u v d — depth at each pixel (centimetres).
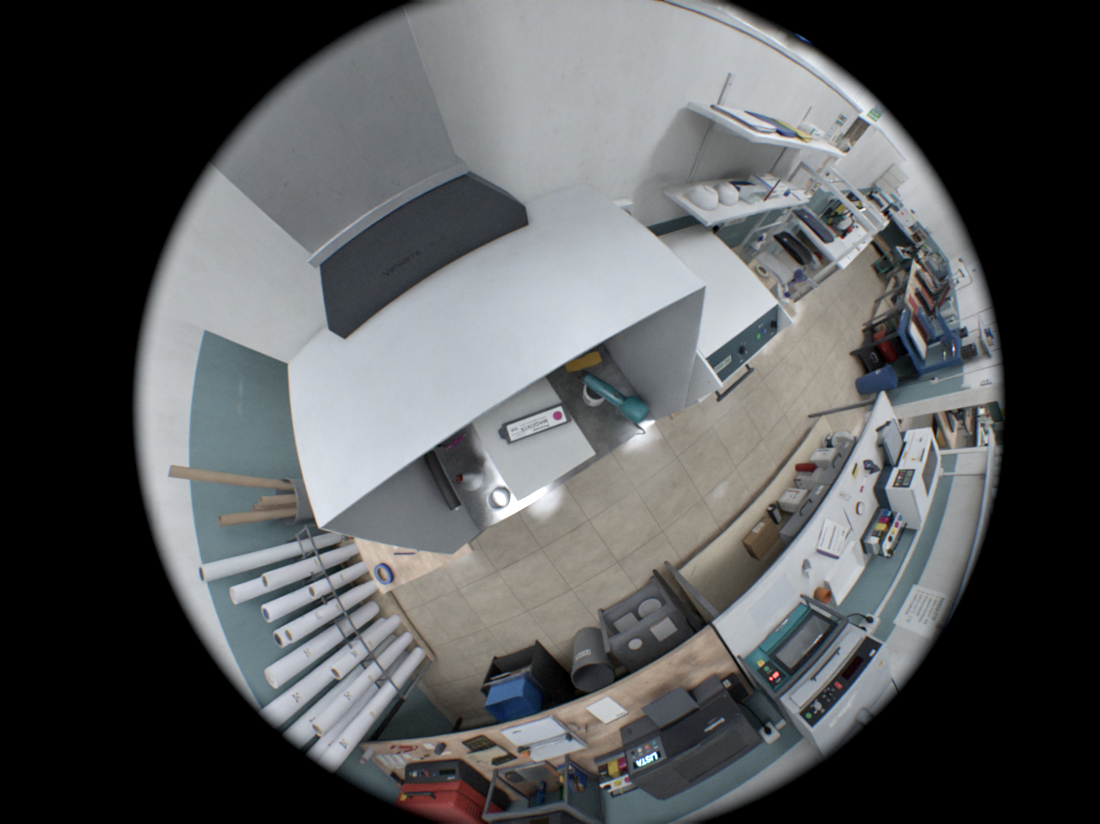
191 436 62.2
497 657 140.5
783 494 150.7
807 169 61.8
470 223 36.8
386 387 36.7
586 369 111.2
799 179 82.5
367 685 74.8
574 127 33.9
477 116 24.5
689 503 171.5
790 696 37.4
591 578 159.5
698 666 71.6
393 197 23.7
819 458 146.3
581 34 15.3
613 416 106.3
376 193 21.8
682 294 40.4
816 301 221.4
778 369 197.1
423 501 71.4
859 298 230.7
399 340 38.7
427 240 34.6
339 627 96.2
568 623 150.1
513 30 12.6
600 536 167.3
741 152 54.2
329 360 38.3
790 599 76.9
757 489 171.8
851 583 71.5
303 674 57.8
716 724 44.3
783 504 144.7
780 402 189.3
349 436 34.7
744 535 147.3
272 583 68.7
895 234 229.0
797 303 218.4
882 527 72.4
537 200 47.4
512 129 29.7
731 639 74.4
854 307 224.6
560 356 37.5
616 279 41.0
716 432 183.8
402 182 22.9
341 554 132.7
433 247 36.7
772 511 144.8
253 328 26.7
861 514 82.7
